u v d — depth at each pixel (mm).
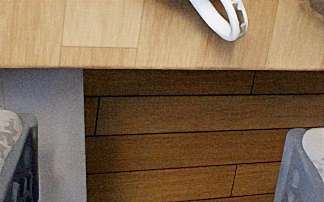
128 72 1167
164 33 366
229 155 1336
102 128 1187
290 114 1365
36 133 95
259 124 1339
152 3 356
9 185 81
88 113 1164
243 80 1281
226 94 1277
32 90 558
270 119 1347
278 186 101
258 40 395
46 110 571
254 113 1323
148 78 1189
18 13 327
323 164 89
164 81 1206
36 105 565
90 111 1164
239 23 283
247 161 1362
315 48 416
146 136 1234
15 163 85
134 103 1196
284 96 1340
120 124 1200
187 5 365
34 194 100
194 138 1283
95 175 1218
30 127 93
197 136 1284
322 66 424
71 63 349
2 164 84
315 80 1359
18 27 329
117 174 1238
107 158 1215
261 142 1359
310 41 412
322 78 1365
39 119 571
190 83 1231
